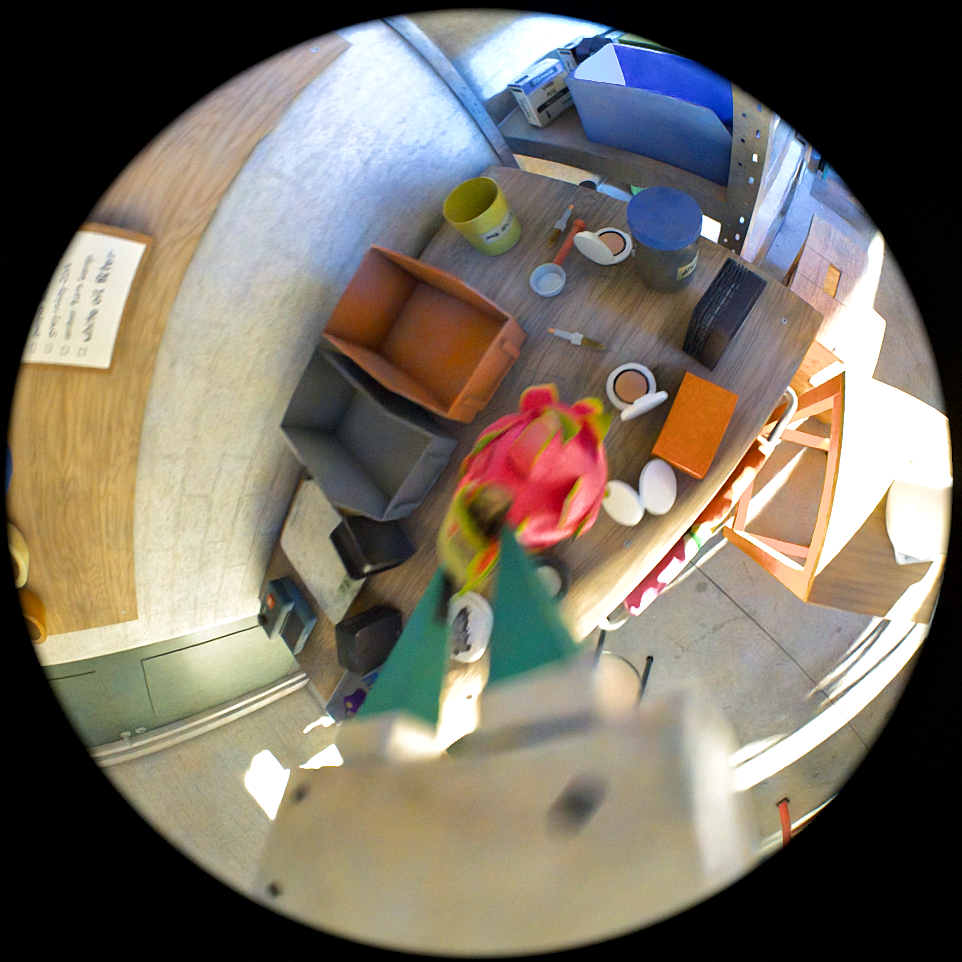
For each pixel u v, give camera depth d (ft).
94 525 1.065
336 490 1.532
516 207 1.438
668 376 1.186
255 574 2.478
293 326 1.506
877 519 1.031
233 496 1.866
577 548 1.373
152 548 1.521
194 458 1.492
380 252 1.388
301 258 1.284
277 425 1.830
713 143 0.674
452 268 1.616
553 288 1.368
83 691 1.355
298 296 1.413
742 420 1.061
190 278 0.953
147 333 0.903
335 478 1.607
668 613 3.609
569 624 0.269
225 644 2.909
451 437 1.581
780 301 0.937
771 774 2.670
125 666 1.810
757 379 1.021
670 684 3.552
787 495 2.955
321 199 1.133
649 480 1.119
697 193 0.939
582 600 1.364
